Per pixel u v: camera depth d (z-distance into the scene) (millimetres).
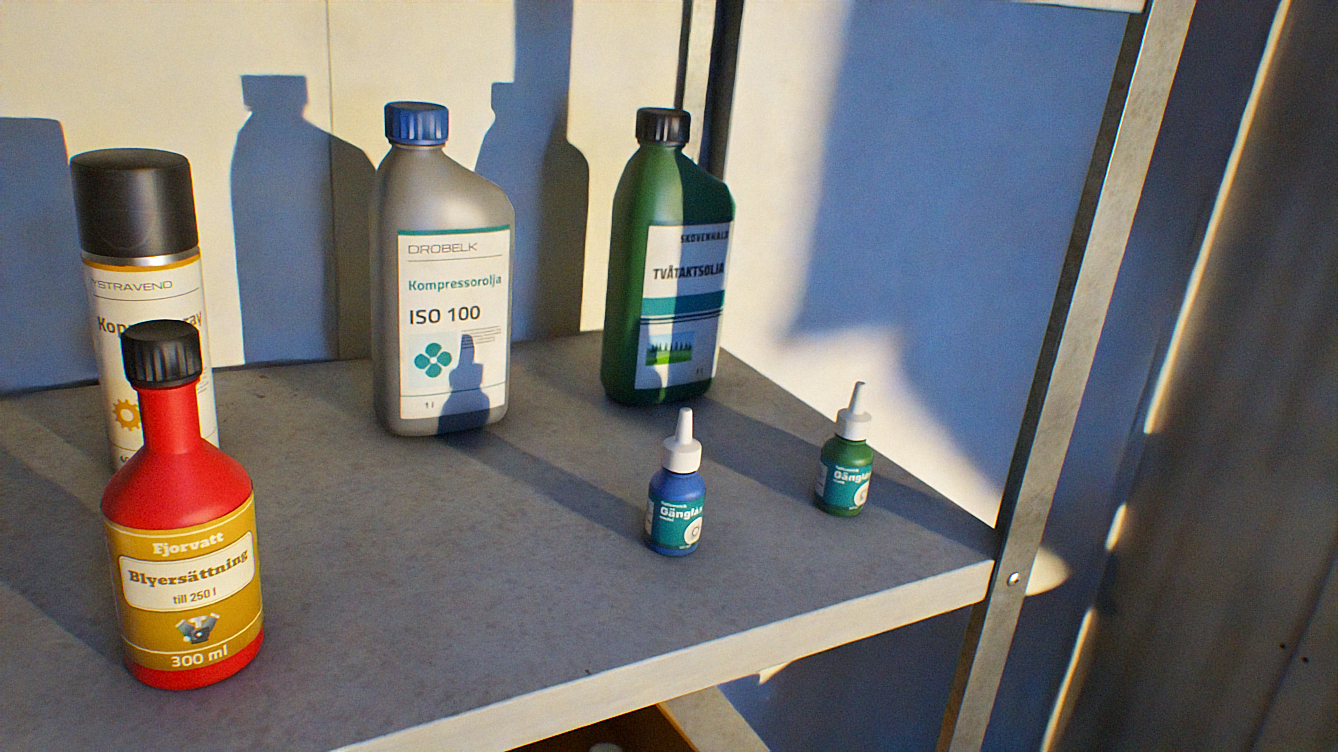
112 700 436
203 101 704
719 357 896
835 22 938
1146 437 1515
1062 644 1643
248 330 783
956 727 661
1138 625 1570
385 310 650
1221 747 1467
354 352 833
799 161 982
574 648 496
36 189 676
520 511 615
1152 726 1569
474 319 671
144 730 421
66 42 651
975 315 1205
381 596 522
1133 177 523
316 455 659
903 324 1149
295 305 793
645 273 724
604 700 488
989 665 650
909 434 1233
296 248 776
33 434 652
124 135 688
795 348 1080
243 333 782
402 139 615
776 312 1046
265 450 659
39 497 582
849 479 630
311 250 782
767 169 967
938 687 1504
